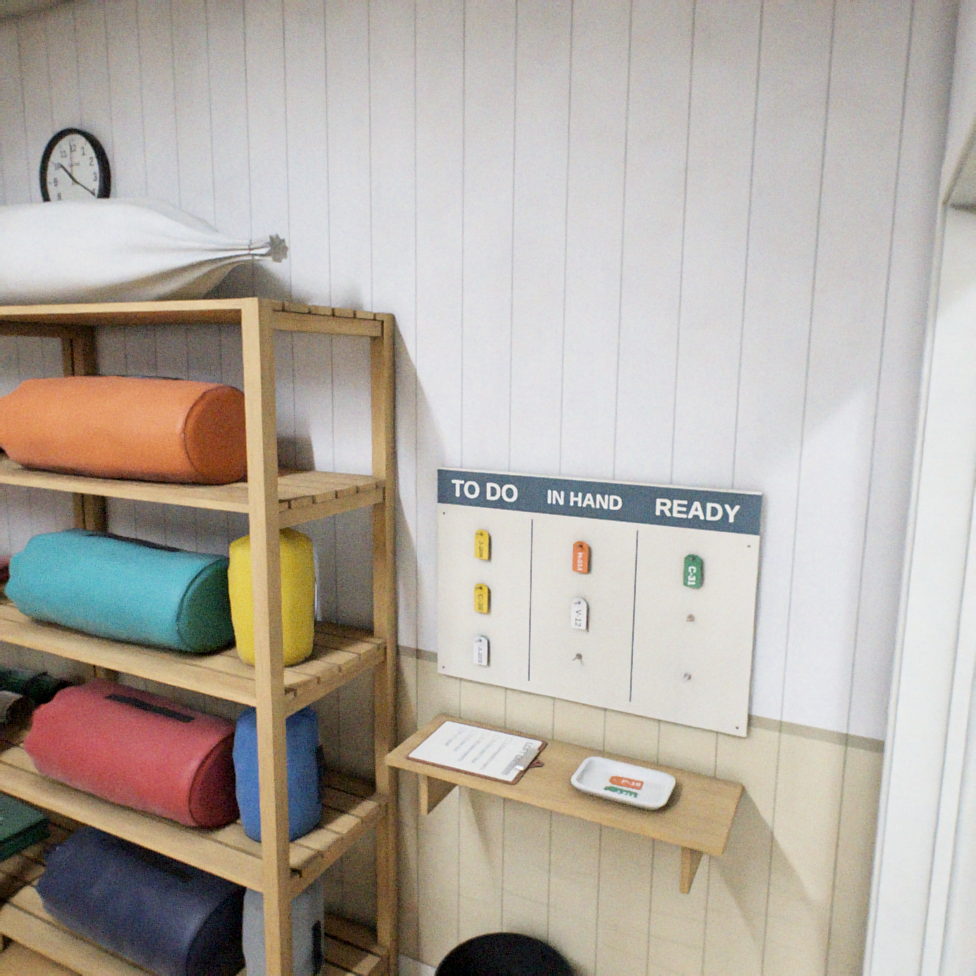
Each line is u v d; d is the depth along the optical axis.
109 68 2.338
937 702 1.340
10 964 2.365
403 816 2.234
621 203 1.727
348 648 2.043
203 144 2.220
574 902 2.024
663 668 1.811
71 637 2.097
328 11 1.984
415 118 1.918
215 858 1.902
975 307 1.238
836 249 1.553
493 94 1.822
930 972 1.394
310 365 2.161
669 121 1.659
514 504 1.922
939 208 1.260
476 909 2.166
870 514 1.592
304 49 2.030
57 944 2.260
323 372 2.145
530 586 1.933
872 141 1.501
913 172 1.479
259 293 2.205
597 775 1.803
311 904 2.032
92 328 2.516
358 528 2.165
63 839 2.754
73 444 1.914
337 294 2.089
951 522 1.293
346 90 1.992
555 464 1.881
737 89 1.592
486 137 1.844
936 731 1.346
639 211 1.712
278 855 1.773
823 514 1.631
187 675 1.855
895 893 1.413
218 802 1.999
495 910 2.138
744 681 1.733
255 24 2.087
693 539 1.739
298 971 2.027
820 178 1.549
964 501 1.281
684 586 1.763
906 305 1.513
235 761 1.968
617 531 1.815
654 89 1.663
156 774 1.963
